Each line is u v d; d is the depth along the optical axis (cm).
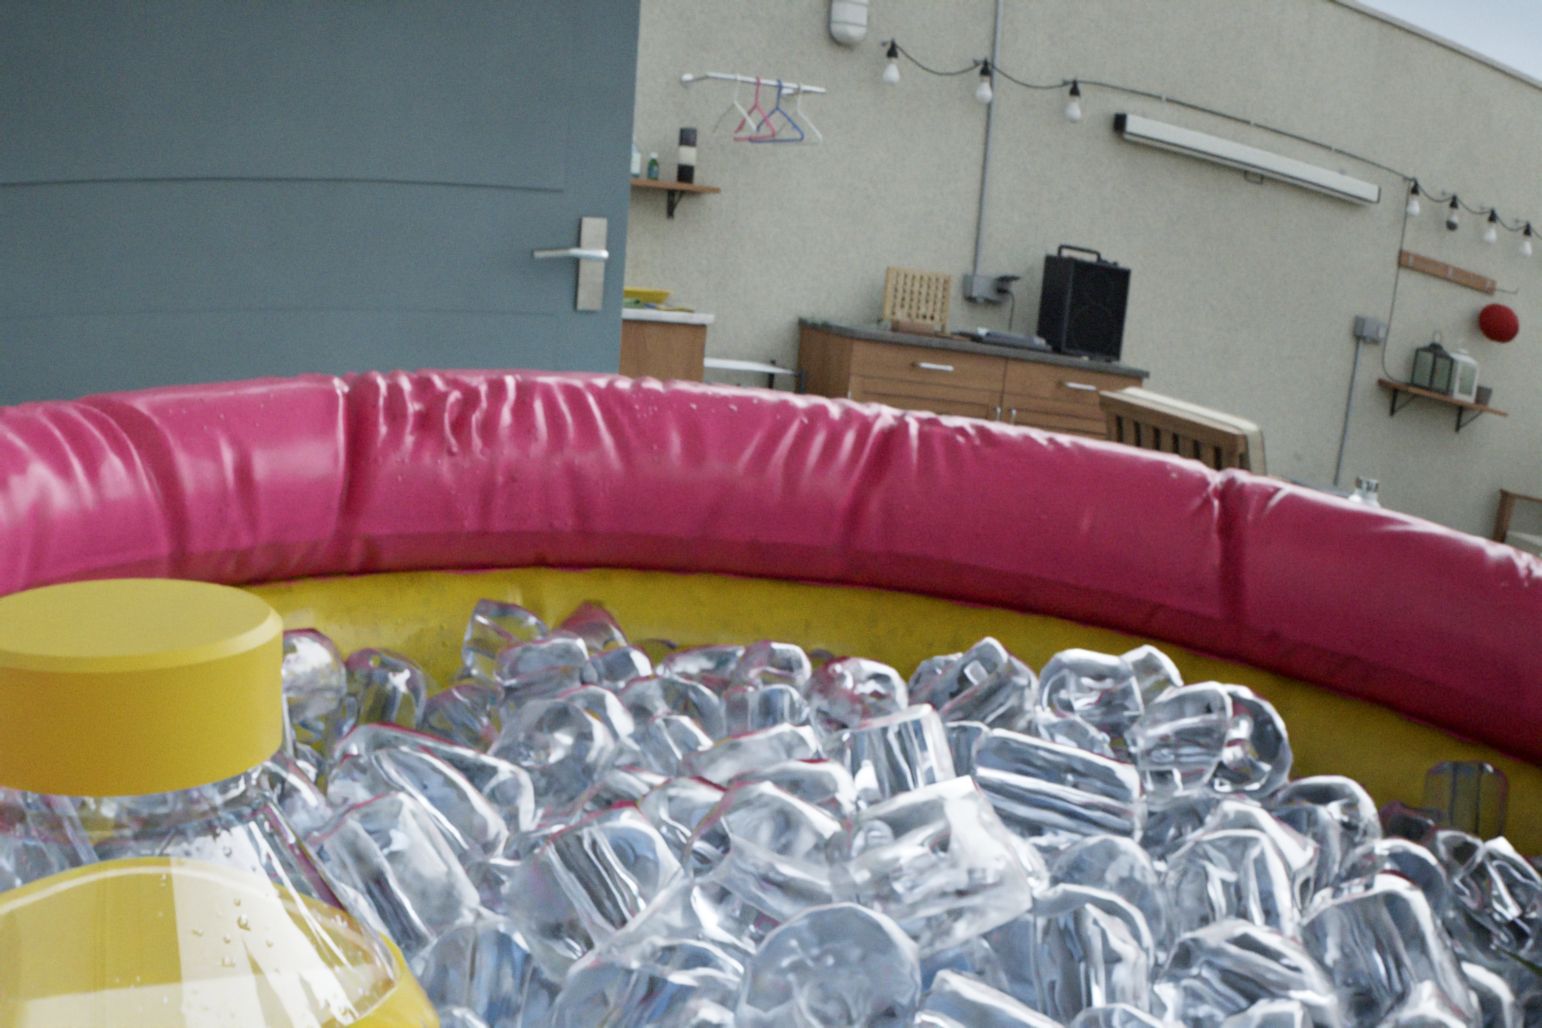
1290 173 483.9
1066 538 56.6
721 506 58.4
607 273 218.8
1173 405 362.0
